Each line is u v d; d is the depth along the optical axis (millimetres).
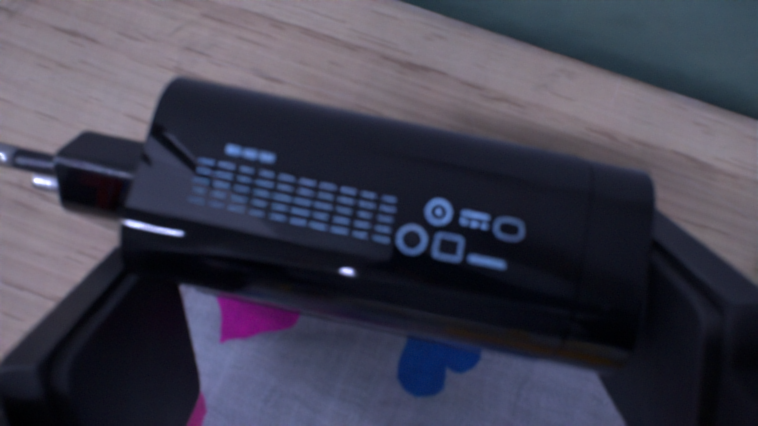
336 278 76
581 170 79
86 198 93
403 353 131
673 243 79
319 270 76
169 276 80
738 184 140
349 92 145
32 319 134
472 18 156
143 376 87
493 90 145
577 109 144
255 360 131
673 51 139
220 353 131
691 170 141
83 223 138
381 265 76
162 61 146
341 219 77
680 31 132
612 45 146
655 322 79
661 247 80
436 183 78
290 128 79
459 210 77
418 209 77
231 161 78
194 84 83
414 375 130
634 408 89
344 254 76
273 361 131
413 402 129
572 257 76
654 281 78
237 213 77
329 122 80
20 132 143
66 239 138
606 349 75
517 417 129
